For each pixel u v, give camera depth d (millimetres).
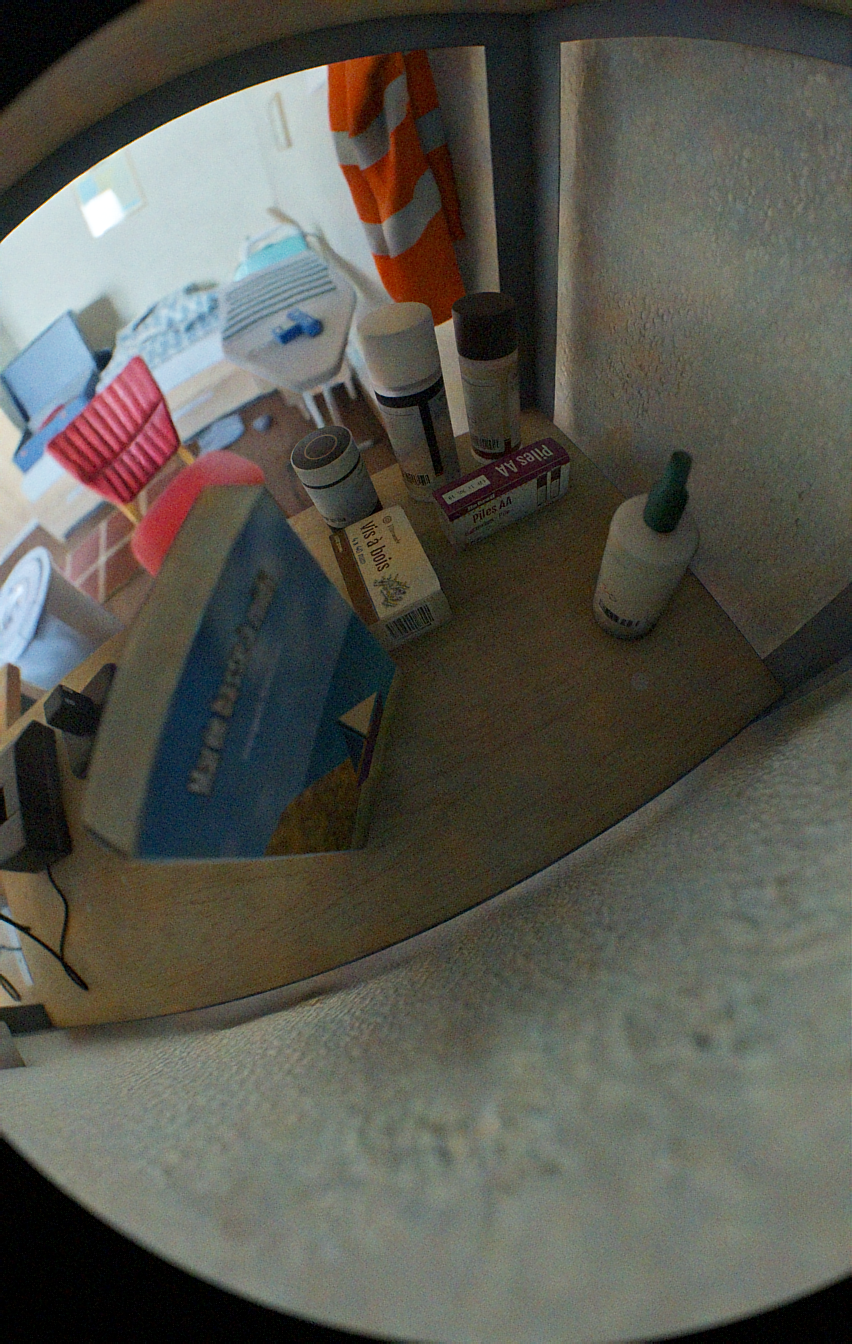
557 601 362
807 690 253
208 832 125
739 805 193
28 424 1330
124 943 225
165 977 218
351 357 1528
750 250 182
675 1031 57
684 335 275
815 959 52
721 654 338
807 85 65
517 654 343
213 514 139
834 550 259
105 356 1593
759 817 155
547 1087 56
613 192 228
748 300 209
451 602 364
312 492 332
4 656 784
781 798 156
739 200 161
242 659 146
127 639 357
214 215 1569
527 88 158
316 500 342
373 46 91
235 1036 164
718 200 172
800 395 221
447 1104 59
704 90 109
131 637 118
